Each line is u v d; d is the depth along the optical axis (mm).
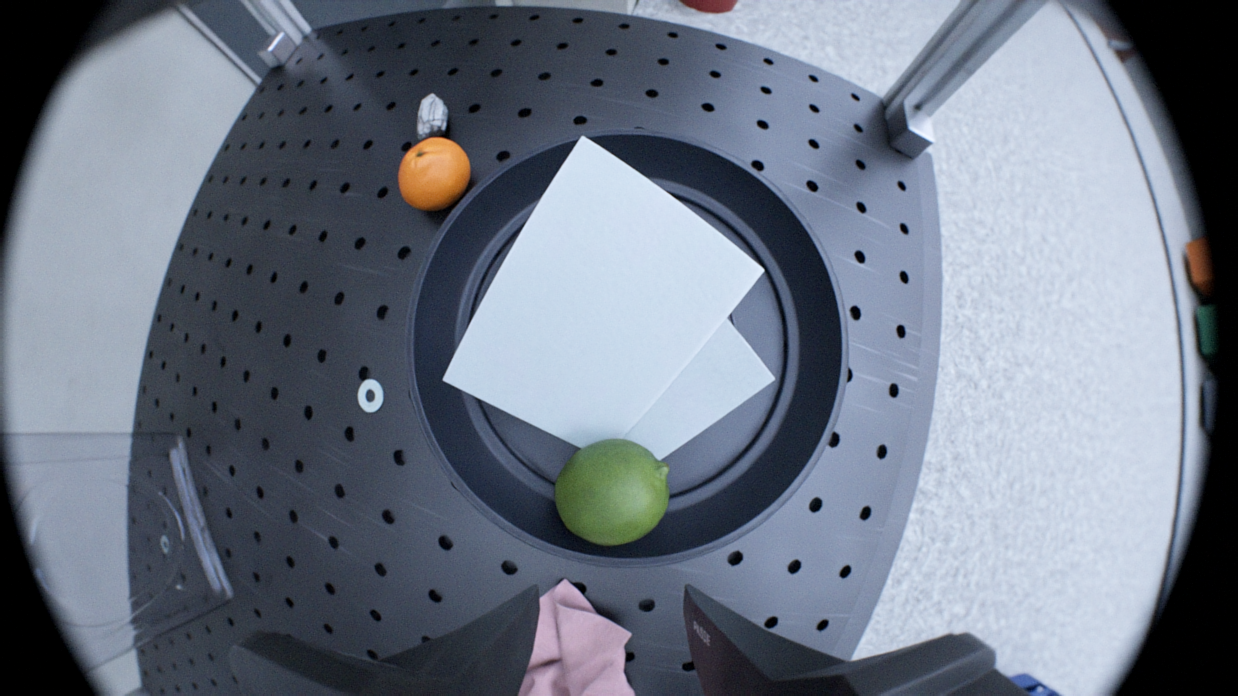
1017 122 1119
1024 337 964
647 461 198
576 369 211
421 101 297
